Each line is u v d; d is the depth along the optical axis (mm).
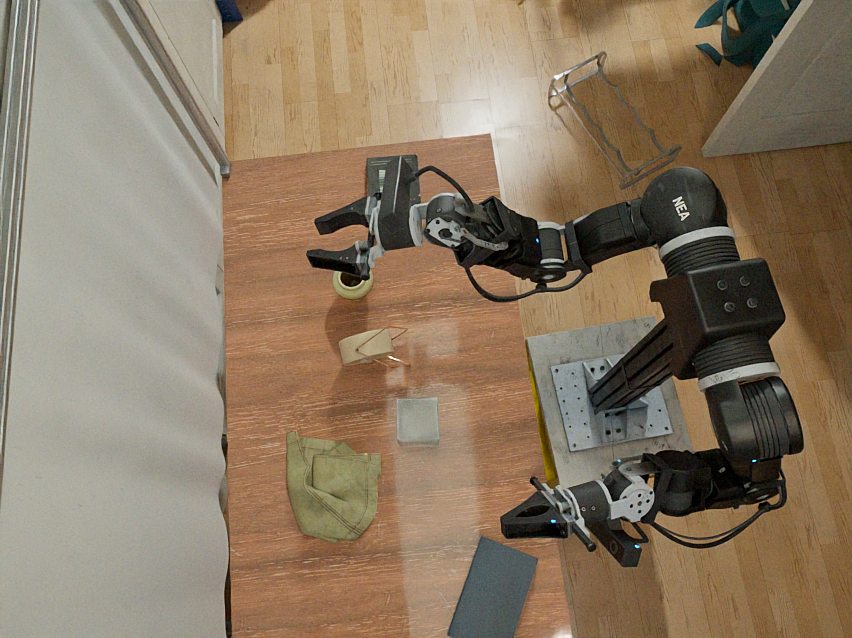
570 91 2393
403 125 2387
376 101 2419
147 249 1068
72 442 785
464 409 1354
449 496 1304
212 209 1467
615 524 1006
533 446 1330
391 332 1405
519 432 1339
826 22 1713
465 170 1518
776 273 2201
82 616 763
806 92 2013
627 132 2367
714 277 886
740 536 1956
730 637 1876
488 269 1445
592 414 1588
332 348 1396
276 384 1375
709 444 2037
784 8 2270
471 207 941
